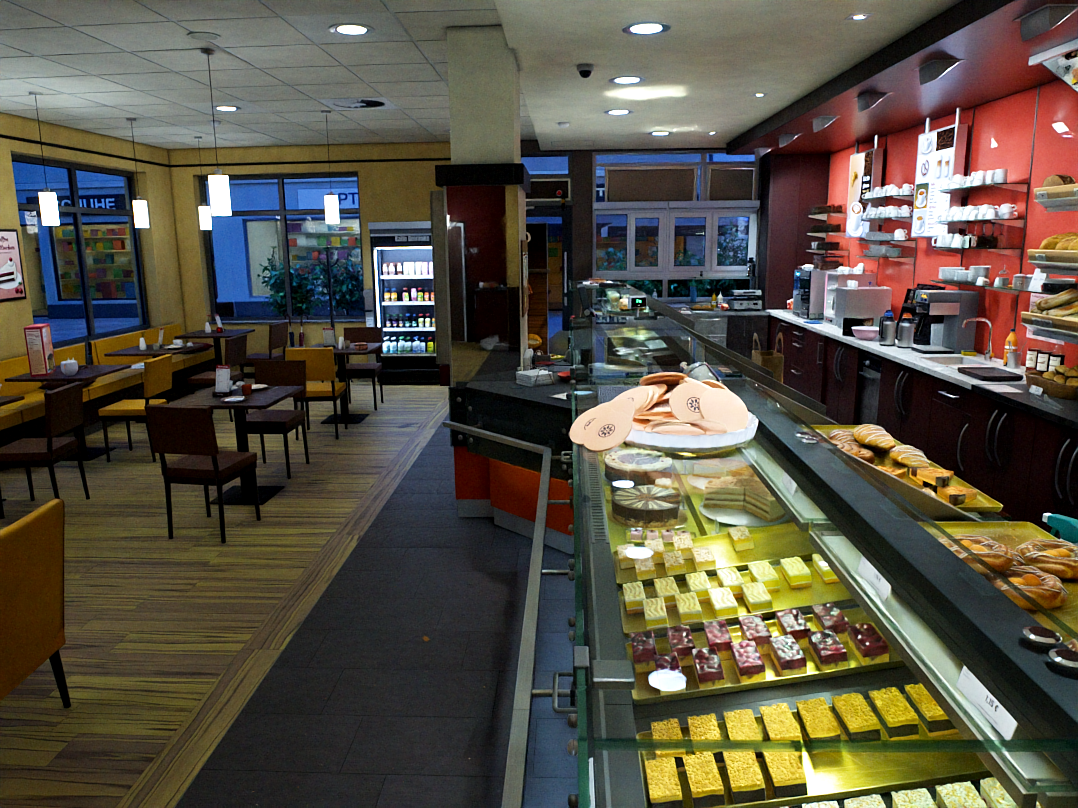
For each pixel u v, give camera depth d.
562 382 4.805
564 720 2.906
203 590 4.039
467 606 3.835
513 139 4.648
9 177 7.038
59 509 2.836
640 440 1.447
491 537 4.728
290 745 2.773
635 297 6.186
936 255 6.545
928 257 6.694
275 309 12.940
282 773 2.624
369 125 8.295
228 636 3.558
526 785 2.556
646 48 4.577
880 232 7.477
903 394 5.670
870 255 7.653
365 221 9.995
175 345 8.067
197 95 6.428
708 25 4.088
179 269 10.223
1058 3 3.249
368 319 10.158
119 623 3.686
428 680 3.186
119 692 3.108
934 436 5.179
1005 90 5.221
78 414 5.362
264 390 5.570
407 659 3.350
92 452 6.746
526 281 5.235
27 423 6.514
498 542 4.648
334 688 3.134
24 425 6.477
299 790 2.540
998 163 5.562
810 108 6.001
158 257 9.690
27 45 4.681
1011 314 5.420
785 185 9.301
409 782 2.576
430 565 4.329
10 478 6.043
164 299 9.838
